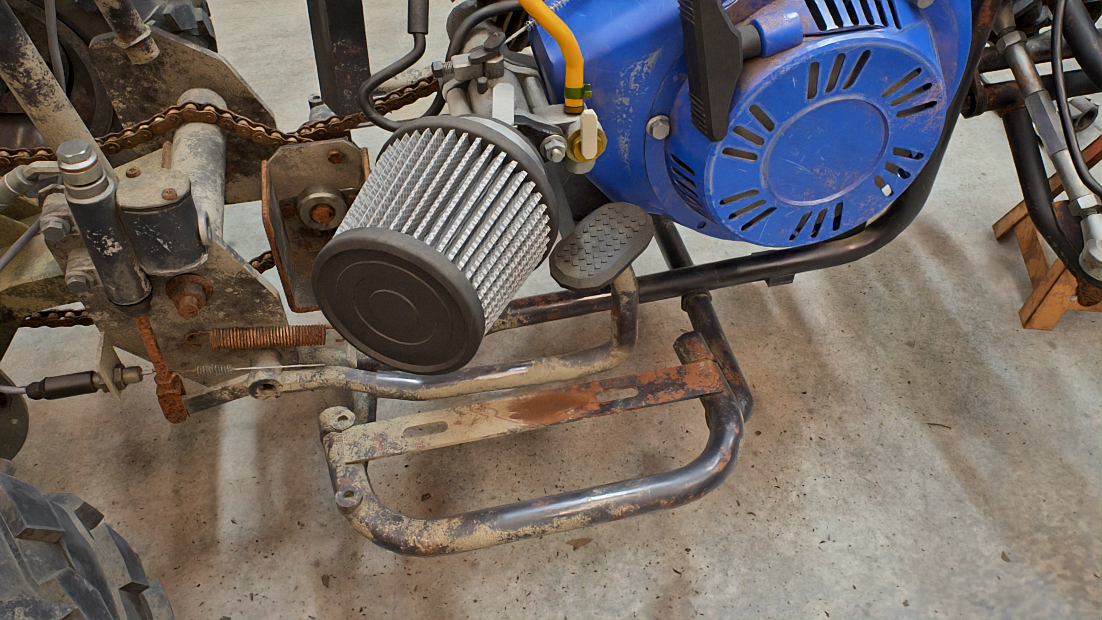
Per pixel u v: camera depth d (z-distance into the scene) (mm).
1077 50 601
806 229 573
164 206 490
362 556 724
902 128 530
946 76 558
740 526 741
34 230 532
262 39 1266
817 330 888
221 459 787
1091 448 792
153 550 728
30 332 890
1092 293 615
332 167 701
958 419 814
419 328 403
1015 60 644
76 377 582
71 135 496
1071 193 617
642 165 556
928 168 676
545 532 568
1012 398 830
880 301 915
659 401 620
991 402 827
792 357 864
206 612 692
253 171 770
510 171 416
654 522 744
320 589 705
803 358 863
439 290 382
